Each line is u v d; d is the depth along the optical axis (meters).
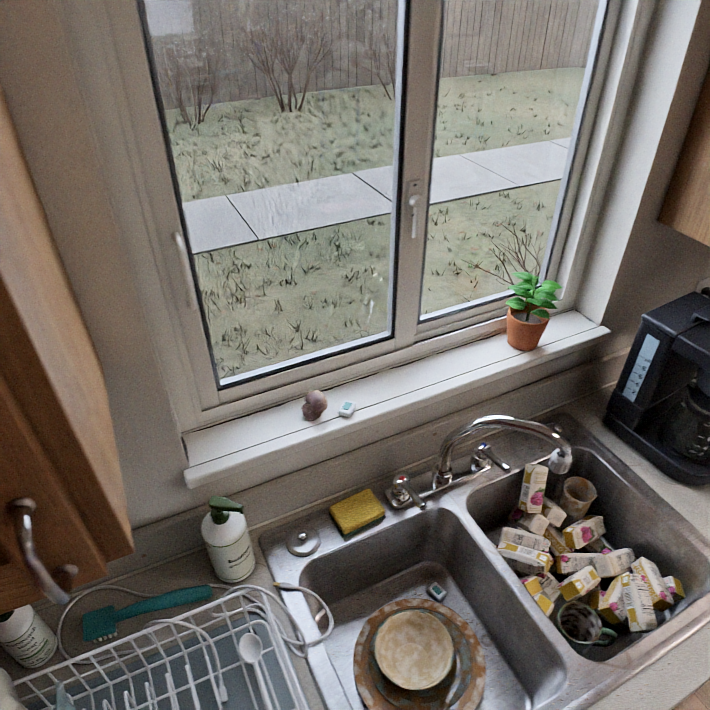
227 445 0.950
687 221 1.038
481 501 1.157
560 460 0.966
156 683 0.818
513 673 0.993
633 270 1.169
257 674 0.793
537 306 1.160
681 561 1.035
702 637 0.865
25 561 0.371
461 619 1.059
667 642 0.858
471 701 0.939
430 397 1.050
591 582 1.035
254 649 0.838
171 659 0.828
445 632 0.991
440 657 0.989
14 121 0.524
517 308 1.128
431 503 1.092
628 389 1.159
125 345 0.727
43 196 0.577
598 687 0.808
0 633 0.762
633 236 1.098
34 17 0.483
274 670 0.837
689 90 0.926
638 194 1.041
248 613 0.914
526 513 1.168
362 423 1.002
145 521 0.939
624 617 0.977
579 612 1.019
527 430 0.955
